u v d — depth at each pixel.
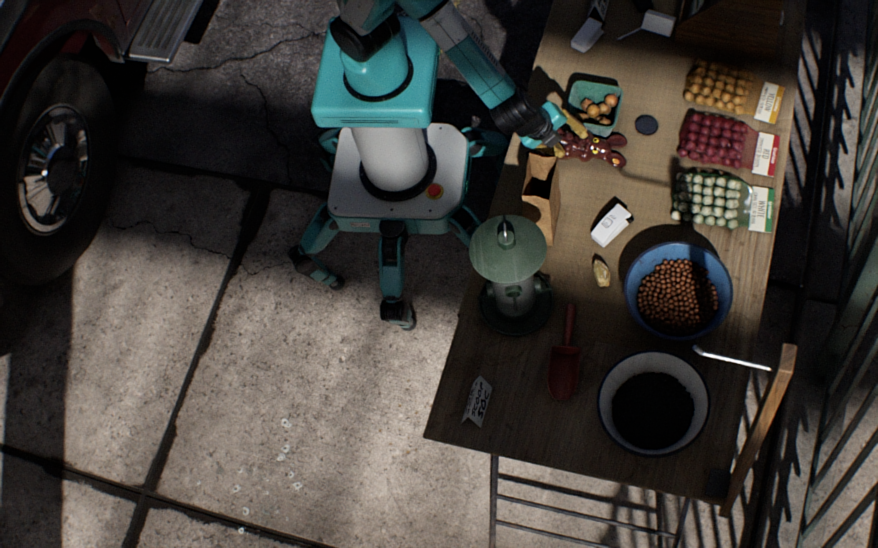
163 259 3.457
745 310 2.327
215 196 3.534
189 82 3.756
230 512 3.068
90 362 3.331
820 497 2.747
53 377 3.324
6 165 2.945
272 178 3.535
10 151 2.948
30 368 3.348
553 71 2.655
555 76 2.648
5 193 2.967
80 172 3.386
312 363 3.238
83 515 3.114
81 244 3.424
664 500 2.933
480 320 2.395
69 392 3.295
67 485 3.161
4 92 2.801
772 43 2.532
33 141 3.097
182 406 3.228
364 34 2.377
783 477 2.785
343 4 2.330
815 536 2.704
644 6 2.695
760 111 2.529
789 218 3.249
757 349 3.084
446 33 2.127
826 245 3.053
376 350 3.231
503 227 2.108
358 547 2.982
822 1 3.588
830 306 2.972
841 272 3.012
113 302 3.413
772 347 3.080
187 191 3.557
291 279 3.367
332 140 3.106
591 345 2.338
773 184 2.450
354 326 3.273
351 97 2.598
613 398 2.250
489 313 2.390
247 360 3.268
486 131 3.111
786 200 3.276
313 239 3.039
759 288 2.345
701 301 2.304
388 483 3.052
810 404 2.860
